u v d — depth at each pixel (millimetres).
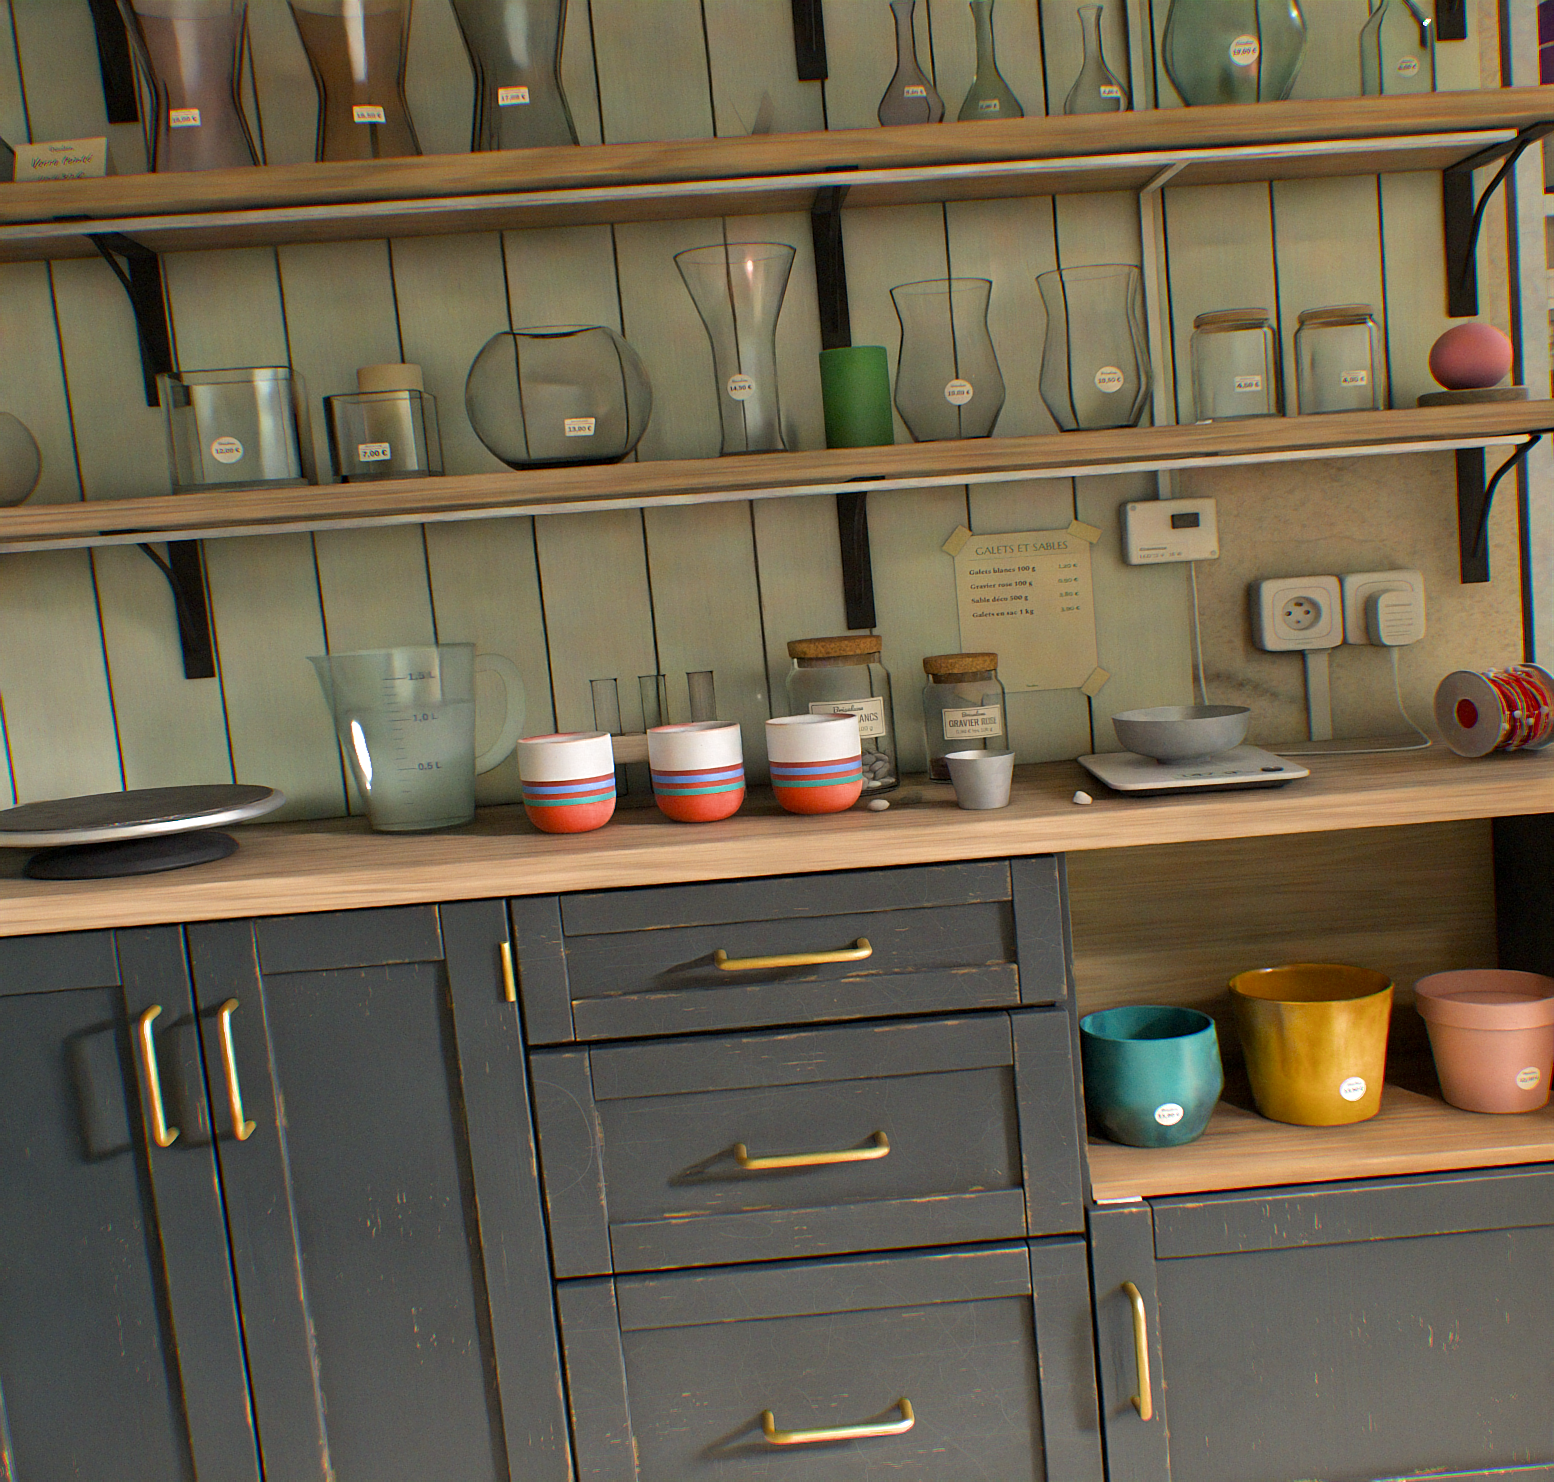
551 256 1767
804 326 1787
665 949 1541
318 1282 1564
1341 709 1903
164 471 1774
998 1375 1606
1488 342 1647
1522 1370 1631
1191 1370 1615
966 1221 1577
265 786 1697
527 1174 1551
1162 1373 1605
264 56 1729
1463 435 1658
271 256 1753
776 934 1544
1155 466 1622
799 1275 1575
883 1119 1570
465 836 1639
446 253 1761
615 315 1777
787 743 1595
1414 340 1819
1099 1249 1586
